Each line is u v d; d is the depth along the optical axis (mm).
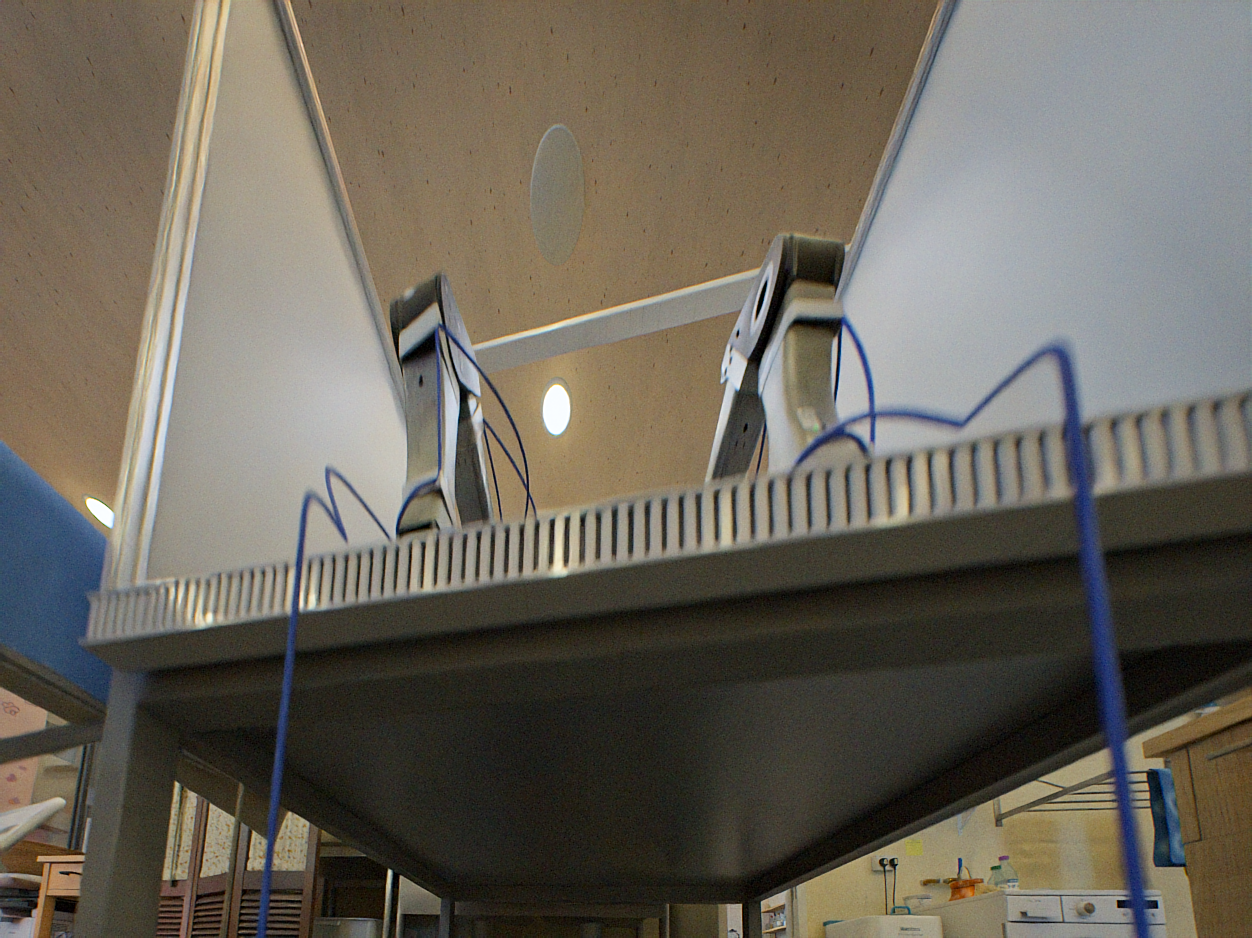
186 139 406
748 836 692
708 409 1514
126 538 358
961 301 499
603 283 1252
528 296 1282
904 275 591
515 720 409
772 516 220
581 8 899
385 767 516
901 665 268
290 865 1315
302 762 513
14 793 1989
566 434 1602
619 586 243
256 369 512
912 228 577
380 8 908
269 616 275
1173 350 316
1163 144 323
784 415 353
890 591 239
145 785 355
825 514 212
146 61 973
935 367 535
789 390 350
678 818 631
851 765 462
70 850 1978
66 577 387
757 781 507
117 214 1175
